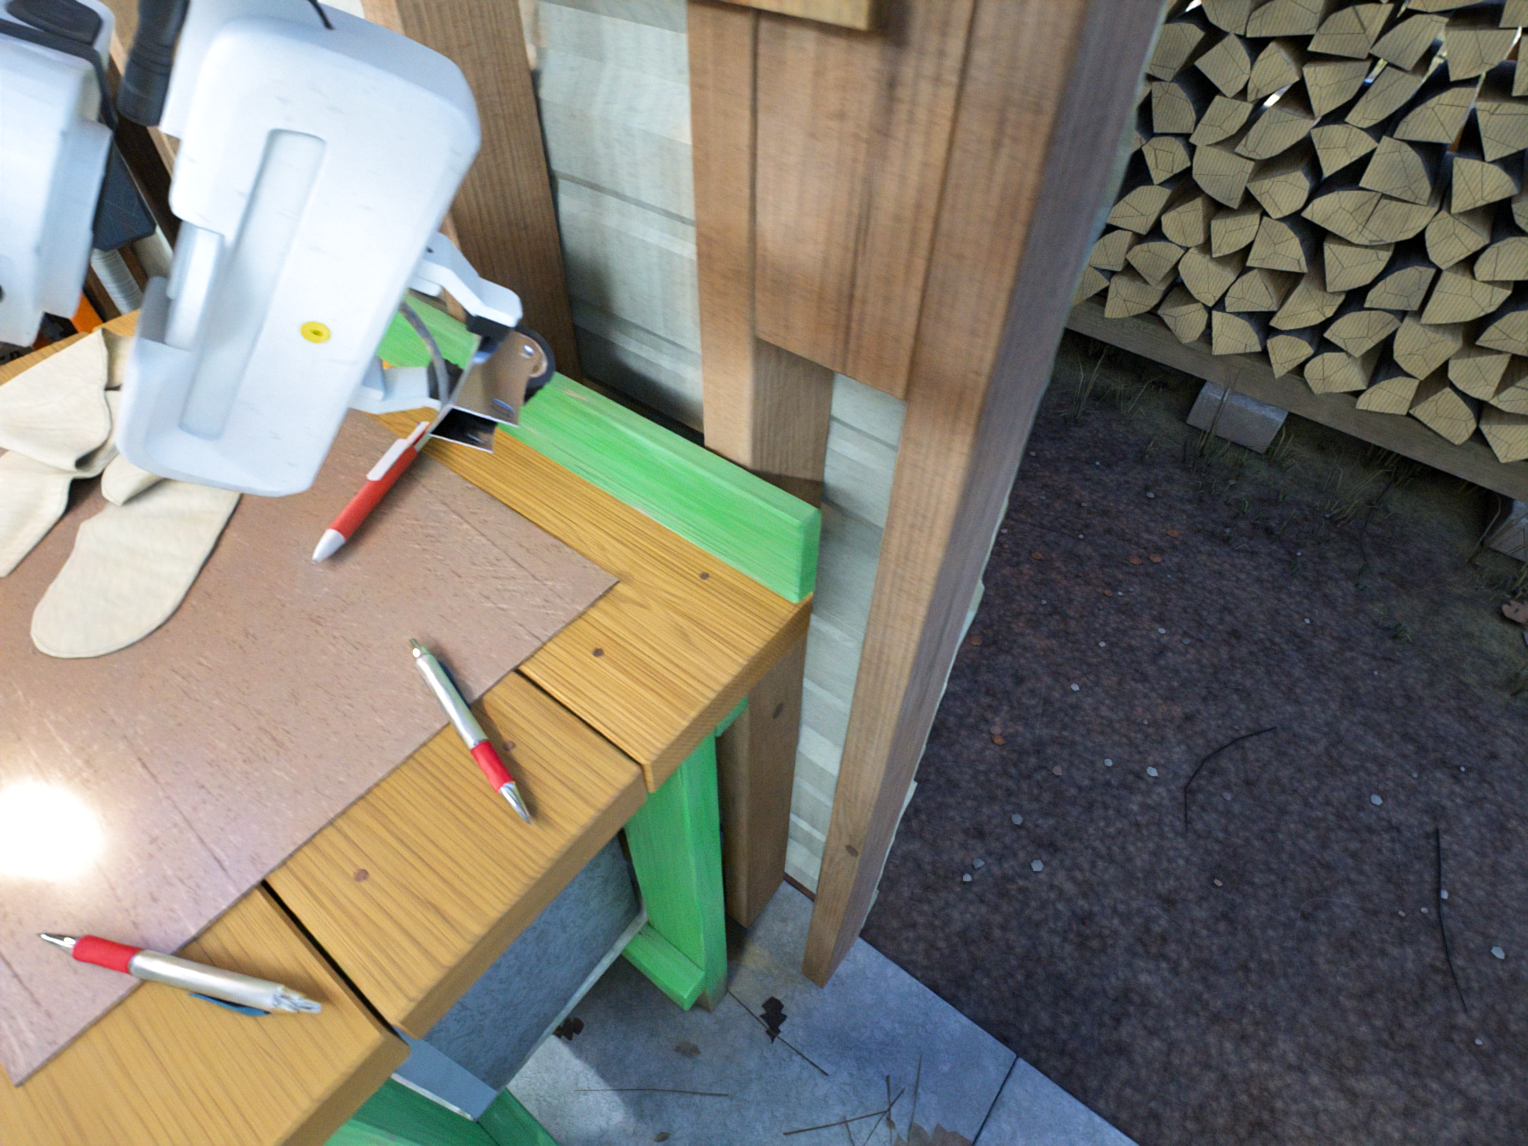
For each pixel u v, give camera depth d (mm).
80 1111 302
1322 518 1730
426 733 421
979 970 1093
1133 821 1243
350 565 501
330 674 445
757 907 1104
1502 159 1355
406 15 440
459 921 358
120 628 460
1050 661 1452
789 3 280
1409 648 1486
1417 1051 1022
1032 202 285
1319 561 1639
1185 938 1123
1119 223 1770
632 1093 979
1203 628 1510
